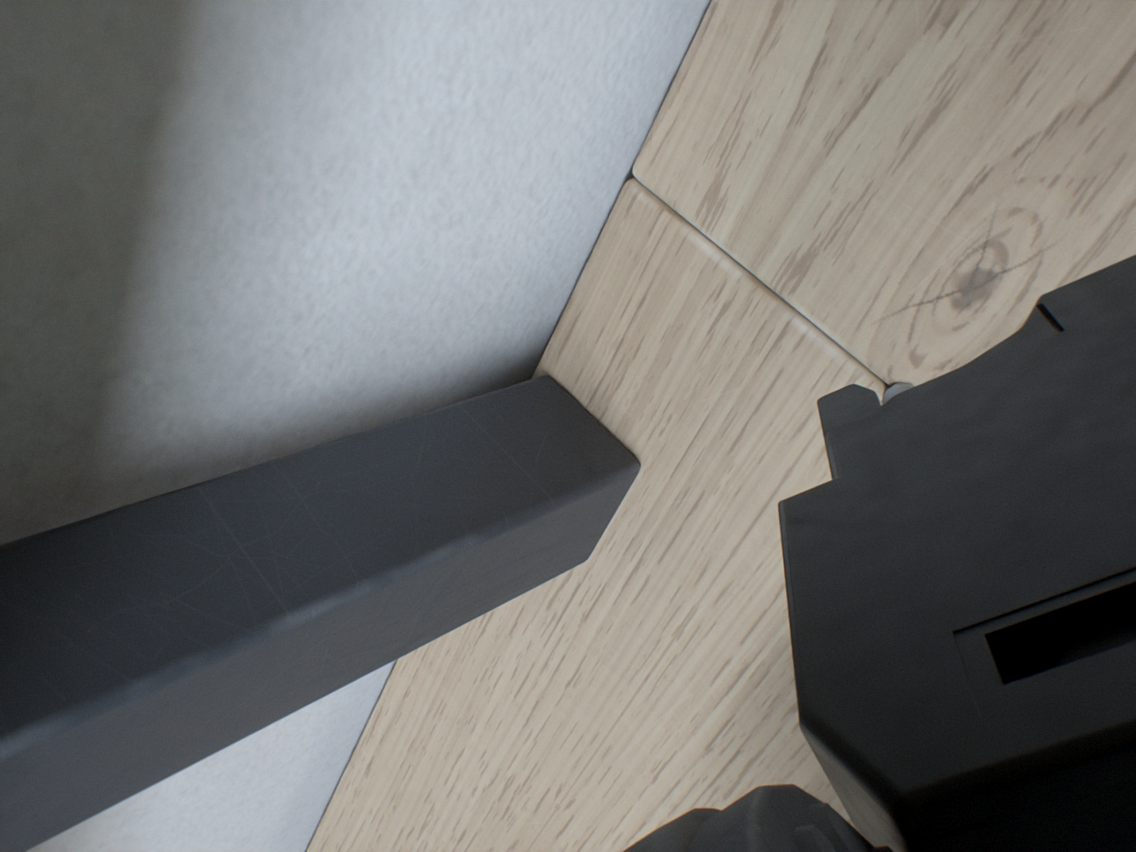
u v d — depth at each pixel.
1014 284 0.226
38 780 0.188
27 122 0.171
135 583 0.207
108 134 0.183
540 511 0.268
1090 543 0.060
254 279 0.231
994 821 0.050
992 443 0.073
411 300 0.275
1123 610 0.057
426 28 0.217
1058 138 0.215
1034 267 0.223
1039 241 0.221
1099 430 0.069
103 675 0.191
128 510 0.219
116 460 0.238
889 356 0.247
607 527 0.313
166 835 0.388
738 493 0.282
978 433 0.075
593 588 0.322
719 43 0.256
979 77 0.221
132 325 0.215
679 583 0.301
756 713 0.295
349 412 0.289
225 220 0.214
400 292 0.270
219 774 0.385
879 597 0.065
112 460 0.237
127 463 0.241
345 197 0.233
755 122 0.255
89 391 0.219
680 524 0.296
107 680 0.190
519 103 0.253
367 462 0.256
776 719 0.291
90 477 0.236
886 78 0.233
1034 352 0.081
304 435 0.282
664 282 0.281
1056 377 0.077
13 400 0.207
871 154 0.239
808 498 0.079
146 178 0.194
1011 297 0.227
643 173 0.278
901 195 0.237
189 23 0.180
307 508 0.238
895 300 0.243
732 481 0.282
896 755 0.053
